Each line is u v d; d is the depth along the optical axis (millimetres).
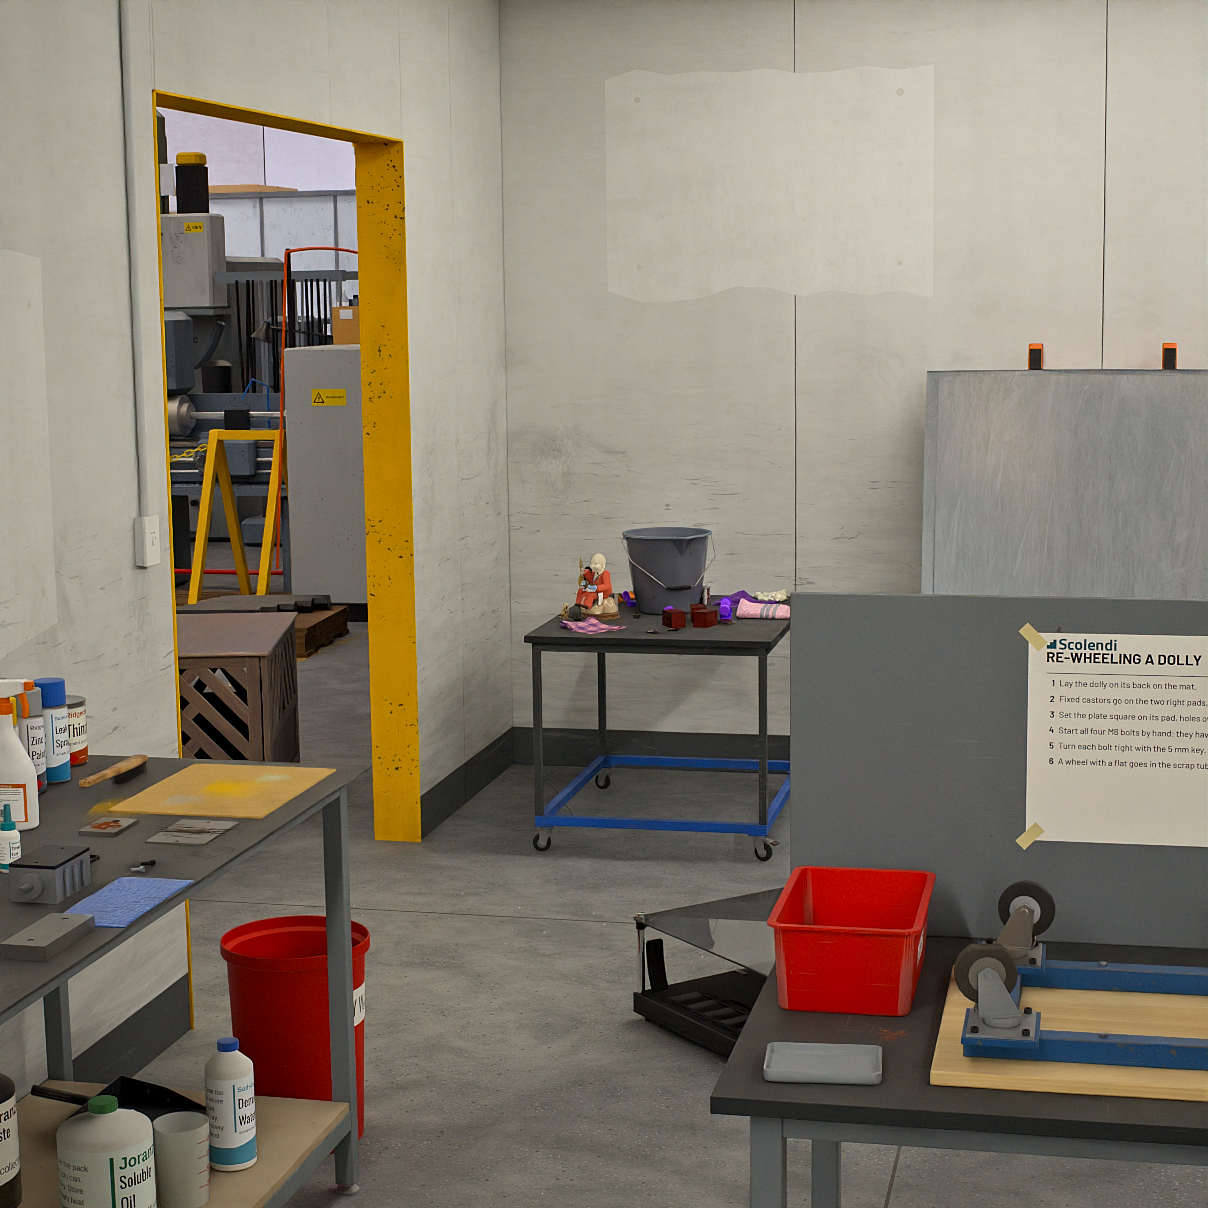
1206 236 7563
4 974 3024
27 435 4521
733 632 6969
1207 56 7477
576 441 8165
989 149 7683
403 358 7012
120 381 4951
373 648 7176
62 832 3826
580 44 7949
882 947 2783
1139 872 3070
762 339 7957
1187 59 7493
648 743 8270
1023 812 3094
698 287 7981
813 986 2814
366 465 7091
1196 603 3000
